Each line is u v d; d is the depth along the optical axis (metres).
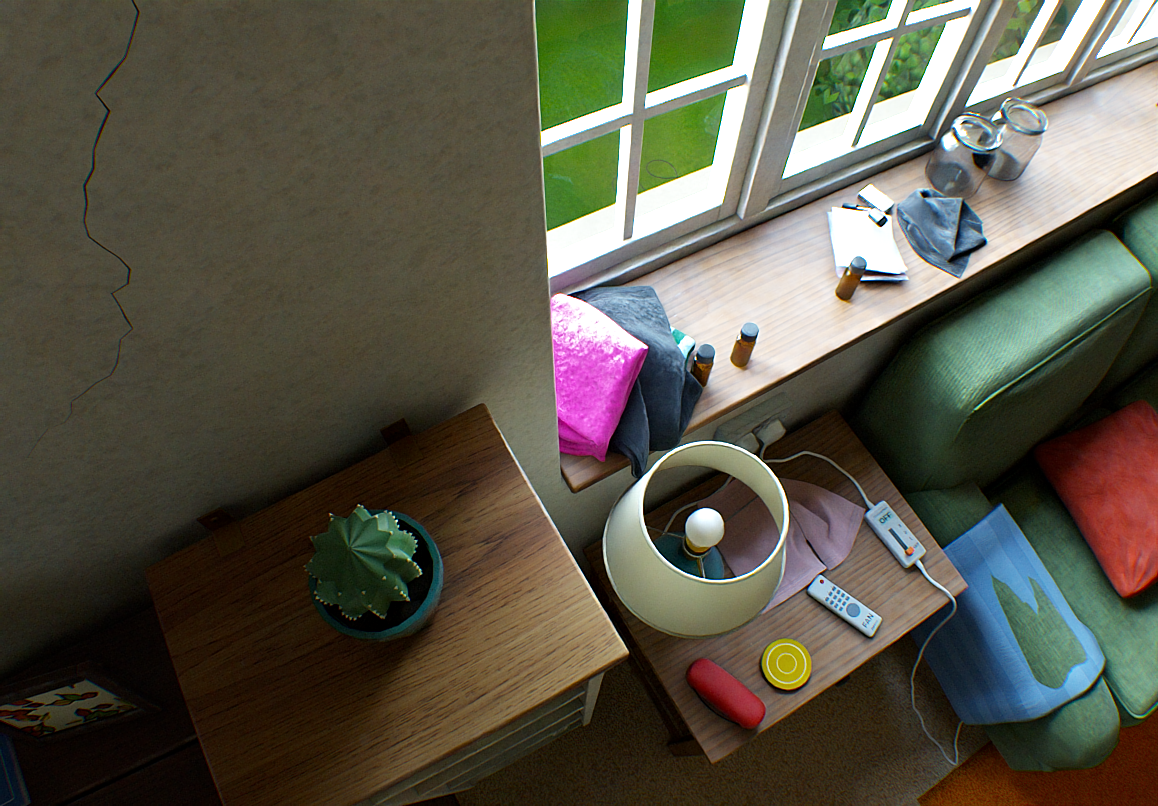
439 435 0.695
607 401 1.029
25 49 0.268
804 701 1.251
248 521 0.651
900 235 1.291
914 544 1.364
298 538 0.645
